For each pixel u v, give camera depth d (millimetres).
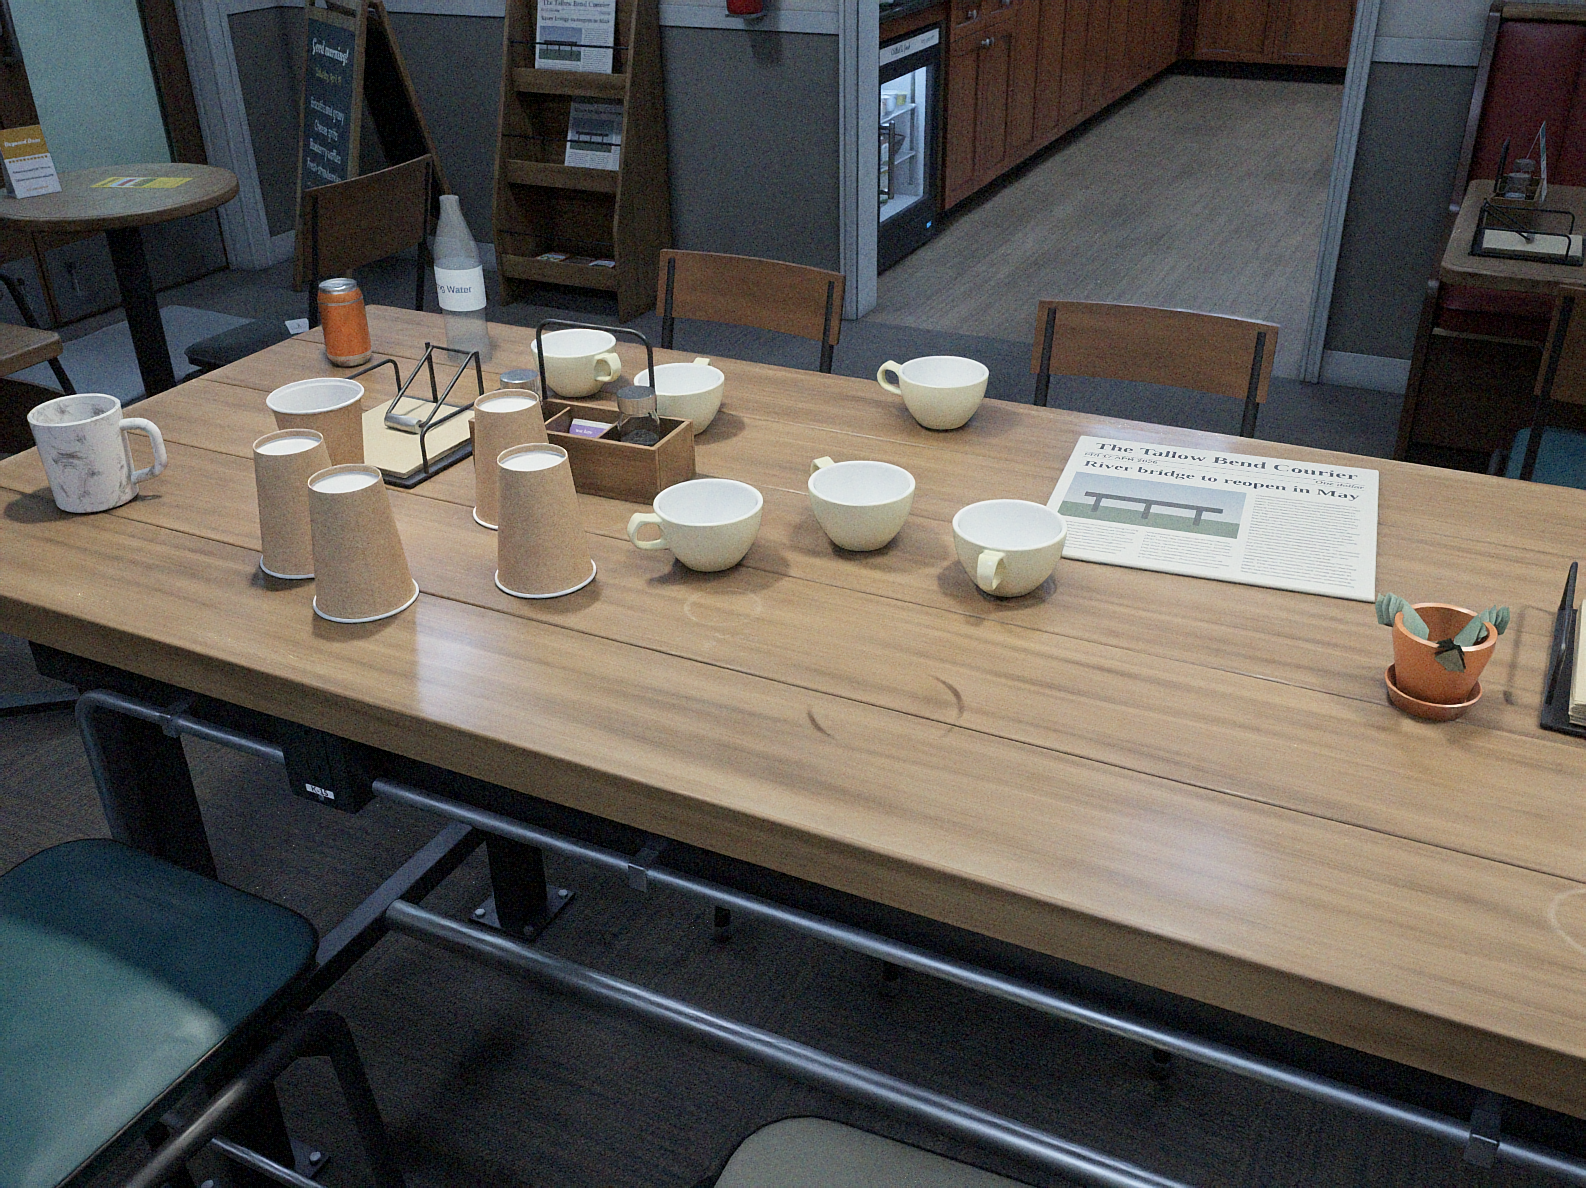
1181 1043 951
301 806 2523
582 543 1272
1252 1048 948
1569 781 1003
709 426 1598
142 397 4291
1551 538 1324
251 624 1230
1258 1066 932
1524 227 2751
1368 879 917
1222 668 1141
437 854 2024
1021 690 1117
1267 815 976
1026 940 928
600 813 1058
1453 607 1087
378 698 1125
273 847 2425
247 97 5244
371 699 1124
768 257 4846
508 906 2243
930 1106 1623
